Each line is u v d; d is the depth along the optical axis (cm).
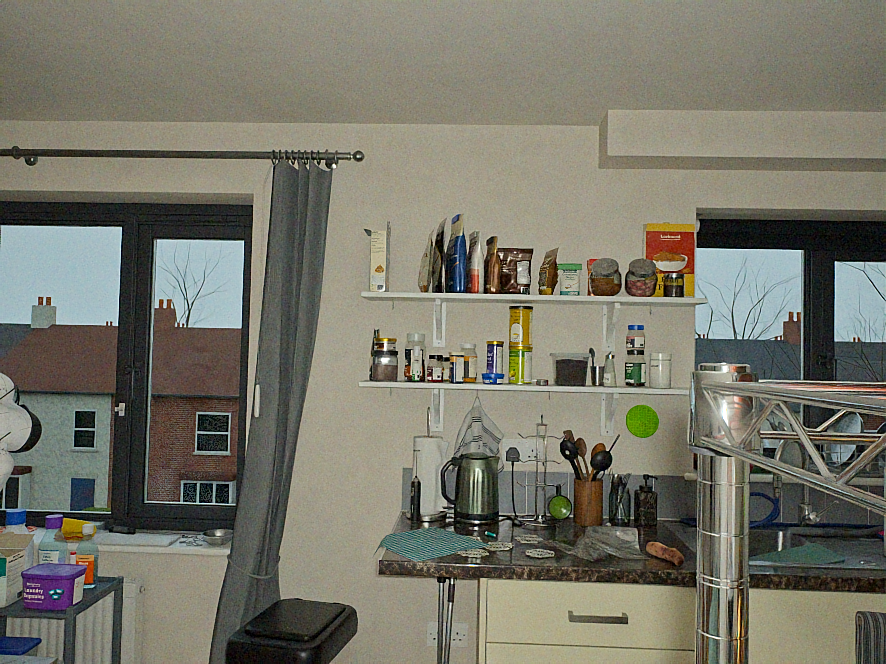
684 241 248.1
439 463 243.0
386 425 256.9
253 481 245.3
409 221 259.1
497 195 258.1
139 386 283.4
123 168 264.3
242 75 217.7
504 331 256.3
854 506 248.3
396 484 256.0
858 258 283.1
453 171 259.1
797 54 193.8
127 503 280.5
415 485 236.7
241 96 235.8
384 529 255.6
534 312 256.1
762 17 173.4
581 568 191.5
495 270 239.3
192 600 257.7
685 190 255.3
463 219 258.3
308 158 251.6
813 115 237.5
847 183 253.0
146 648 257.8
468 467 238.7
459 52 197.5
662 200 255.5
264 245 261.1
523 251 248.2
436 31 185.0
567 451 253.9
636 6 169.4
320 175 254.3
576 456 236.4
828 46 188.5
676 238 248.2
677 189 255.5
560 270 251.1
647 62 201.3
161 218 282.5
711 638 34.7
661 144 239.3
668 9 170.5
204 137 263.4
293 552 256.7
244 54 202.2
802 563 199.4
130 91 233.6
